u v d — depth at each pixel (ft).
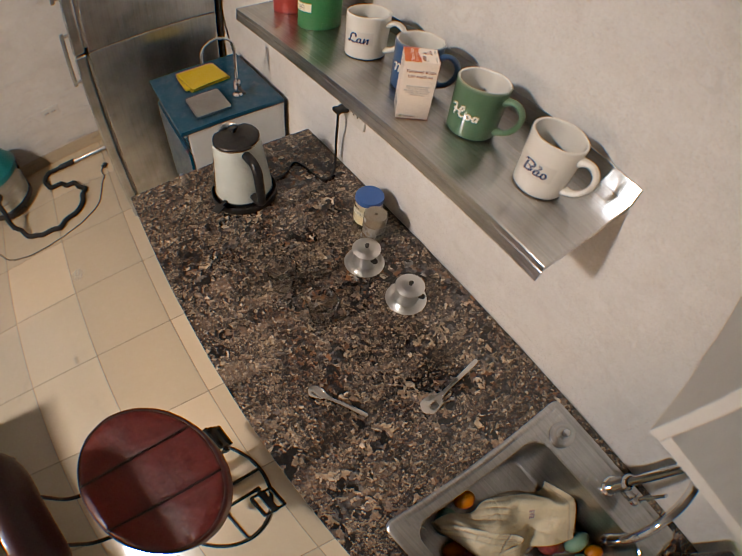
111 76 4.733
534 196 1.883
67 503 4.161
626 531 2.423
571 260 2.496
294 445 2.725
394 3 2.586
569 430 2.847
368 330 3.298
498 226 1.793
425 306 3.470
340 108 3.674
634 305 2.212
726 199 1.486
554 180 1.773
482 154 2.031
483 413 2.986
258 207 3.815
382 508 2.522
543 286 2.813
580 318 2.639
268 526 4.559
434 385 3.087
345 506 2.508
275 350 3.121
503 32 2.062
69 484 4.340
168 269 3.411
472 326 3.403
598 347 2.600
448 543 2.756
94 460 2.750
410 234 3.879
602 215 1.889
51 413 4.888
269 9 2.879
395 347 3.238
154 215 3.721
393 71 2.217
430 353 3.235
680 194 1.690
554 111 2.087
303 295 3.416
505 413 2.996
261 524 4.563
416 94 2.003
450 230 3.410
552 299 2.793
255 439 5.241
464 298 3.548
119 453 2.837
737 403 0.832
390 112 2.151
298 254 3.636
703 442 1.075
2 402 4.766
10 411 4.722
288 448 2.707
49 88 6.467
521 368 3.222
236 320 3.224
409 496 2.587
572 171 1.738
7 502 1.622
